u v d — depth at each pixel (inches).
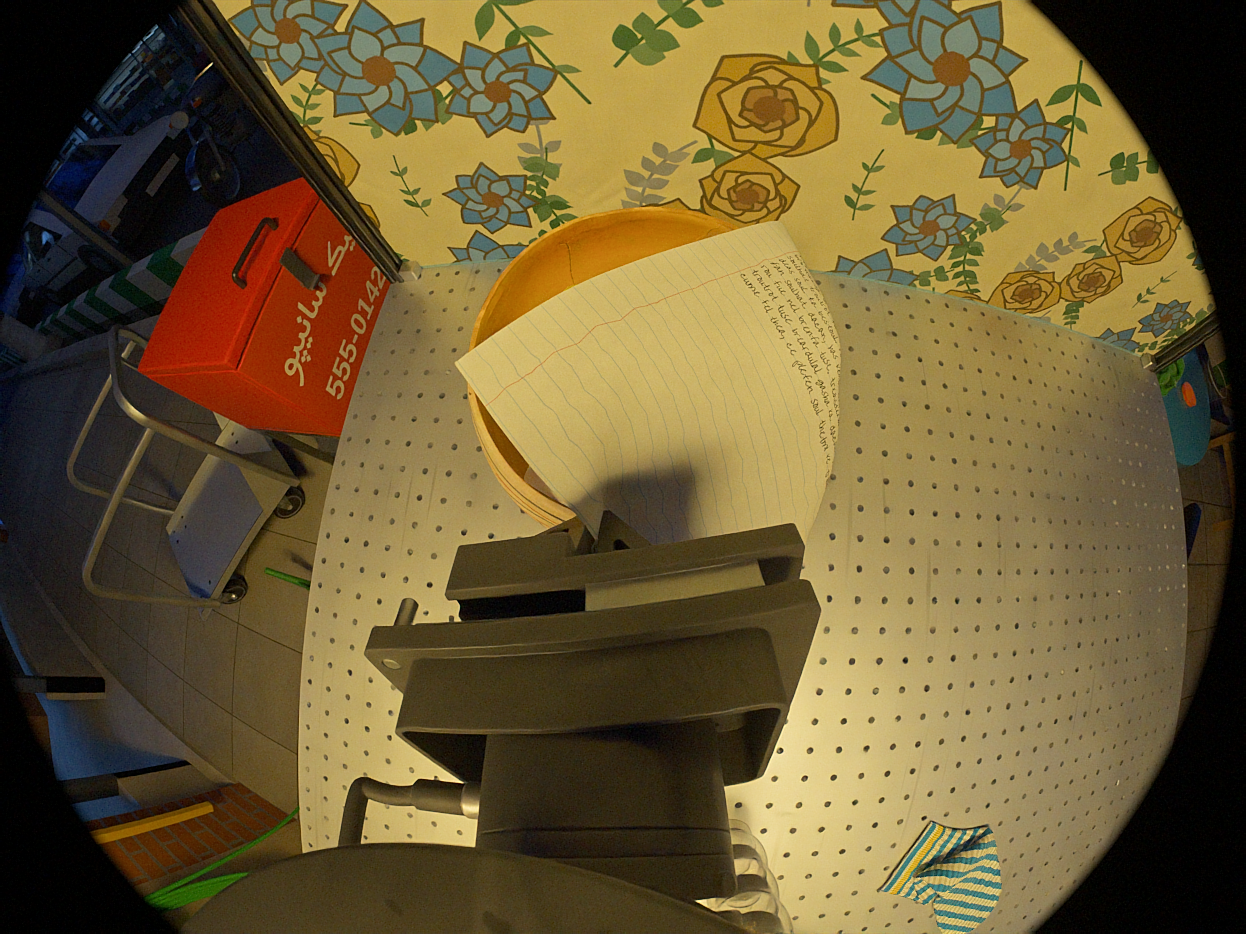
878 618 12.55
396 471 16.12
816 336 7.46
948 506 13.08
